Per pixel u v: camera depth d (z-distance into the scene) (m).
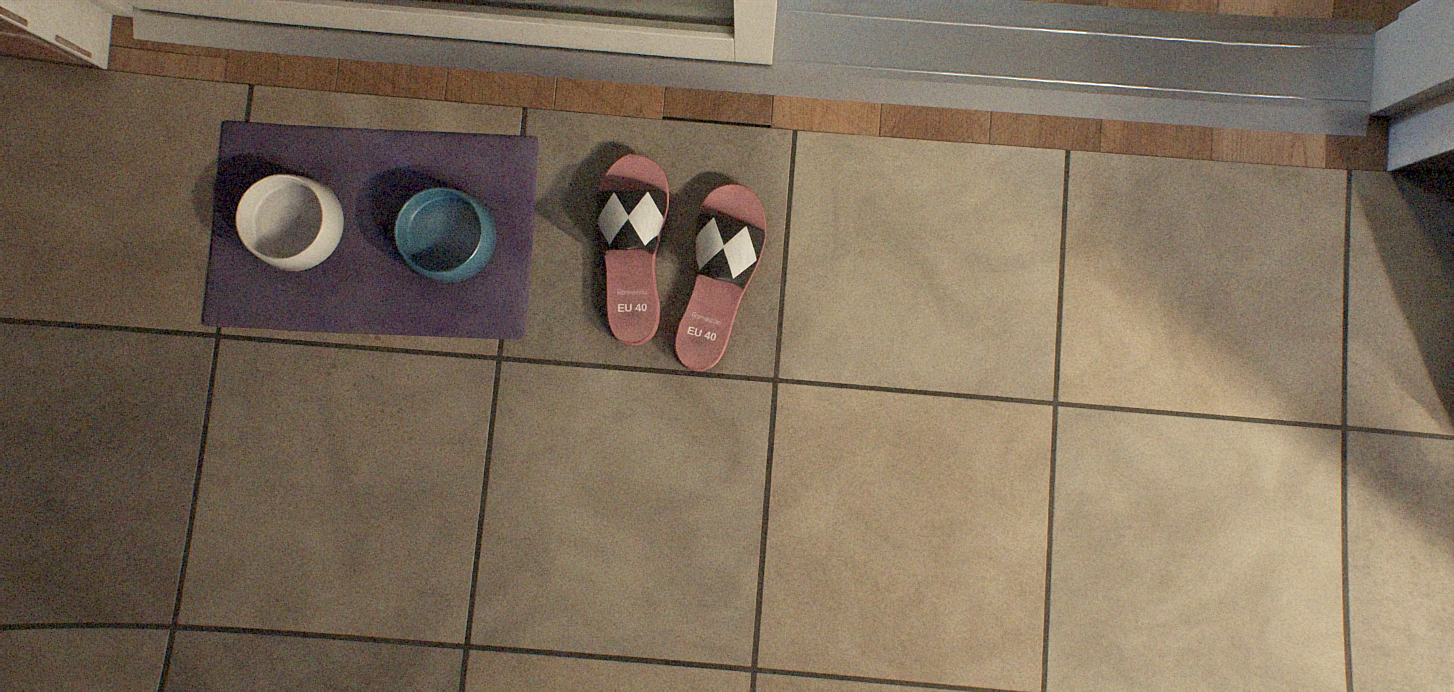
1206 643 1.202
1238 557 1.212
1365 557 1.212
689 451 1.226
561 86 1.275
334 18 1.235
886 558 1.212
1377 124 1.269
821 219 1.256
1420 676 1.199
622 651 1.201
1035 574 1.210
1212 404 1.231
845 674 1.198
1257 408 1.231
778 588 1.208
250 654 1.201
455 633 1.203
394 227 1.210
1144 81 1.269
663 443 1.227
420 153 1.262
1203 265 1.249
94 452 1.226
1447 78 1.149
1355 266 1.249
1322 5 1.285
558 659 1.200
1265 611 1.206
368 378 1.235
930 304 1.244
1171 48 1.274
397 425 1.229
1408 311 1.243
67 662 1.201
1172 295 1.245
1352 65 1.271
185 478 1.222
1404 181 1.260
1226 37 1.275
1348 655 1.202
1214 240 1.253
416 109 1.270
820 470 1.223
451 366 1.237
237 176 1.259
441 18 1.203
